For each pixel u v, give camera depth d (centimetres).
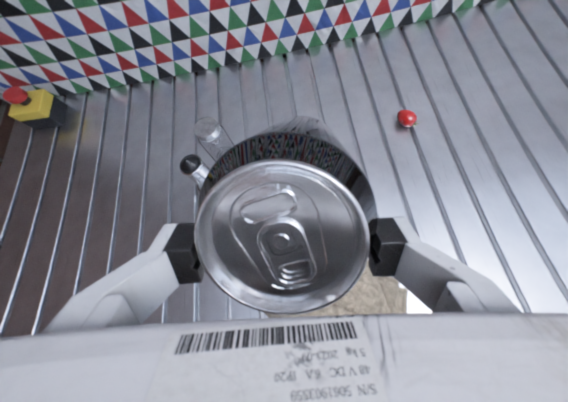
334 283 8.6
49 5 51.4
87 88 68.4
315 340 5.1
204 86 65.1
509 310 6.5
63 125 66.0
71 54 59.9
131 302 7.8
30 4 51.2
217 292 46.8
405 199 49.0
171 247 8.6
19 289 51.9
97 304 6.7
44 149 63.9
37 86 66.7
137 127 63.0
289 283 8.5
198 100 63.7
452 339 5.1
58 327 6.2
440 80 56.9
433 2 60.0
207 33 58.7
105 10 52.6
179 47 60.9
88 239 54.9
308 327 5.3
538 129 50.2
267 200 7.6
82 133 64.4
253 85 63.3
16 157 63.9
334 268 8.2
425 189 48.7
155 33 57.4
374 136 54.1
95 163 60.7
